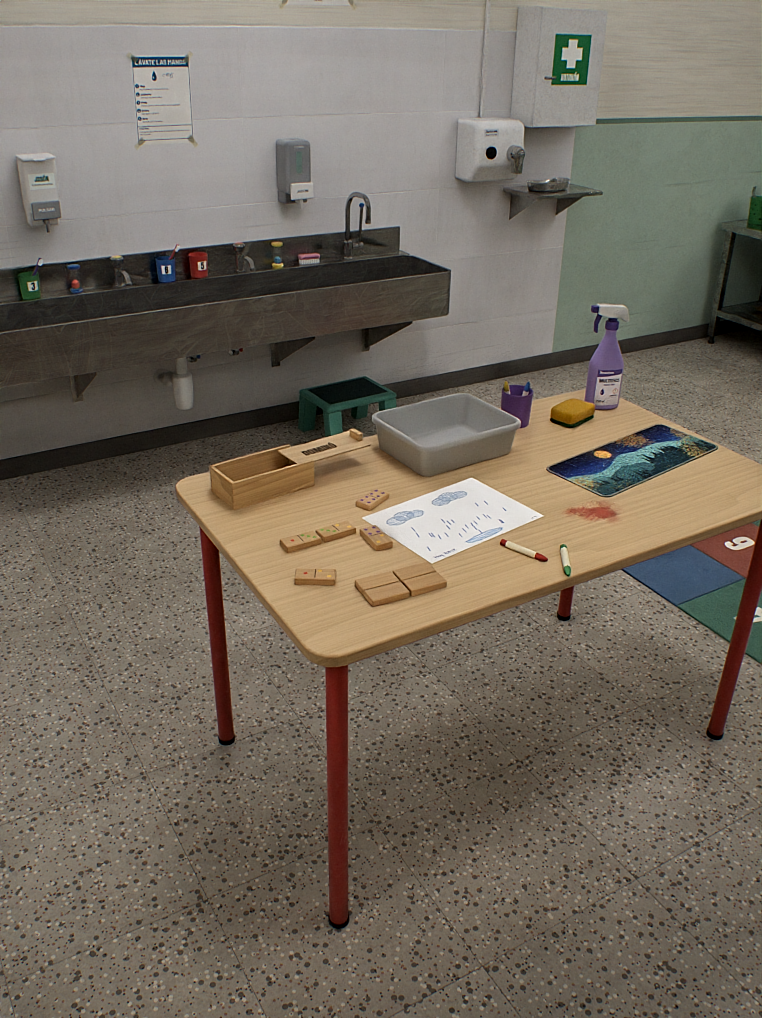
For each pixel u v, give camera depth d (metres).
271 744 2.206
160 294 3.344
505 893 1.833
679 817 2.018
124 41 3.013
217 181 3.384
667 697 2.385
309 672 2.454
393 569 1.605
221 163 3.362
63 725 2.246
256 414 3.885
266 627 2.632
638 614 2.723
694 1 4.155
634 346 4.913
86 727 2.242
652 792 2.085
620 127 4.247
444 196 3.917
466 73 3.719
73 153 3.083
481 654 2.538
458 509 1.804
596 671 2.480
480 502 1.832
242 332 3.216
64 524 3.139
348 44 3.413
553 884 1.854
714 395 4.367
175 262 3.418
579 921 1.776
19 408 3.362
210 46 3.162
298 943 1.722
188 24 3.095
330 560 1.627
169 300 3.372
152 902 1.796
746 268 5.139
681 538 1.722
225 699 2.134
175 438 3.735
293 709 2.320
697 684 2.434
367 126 3.597
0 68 2.858
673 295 4.920
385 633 1.437
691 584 2.858
